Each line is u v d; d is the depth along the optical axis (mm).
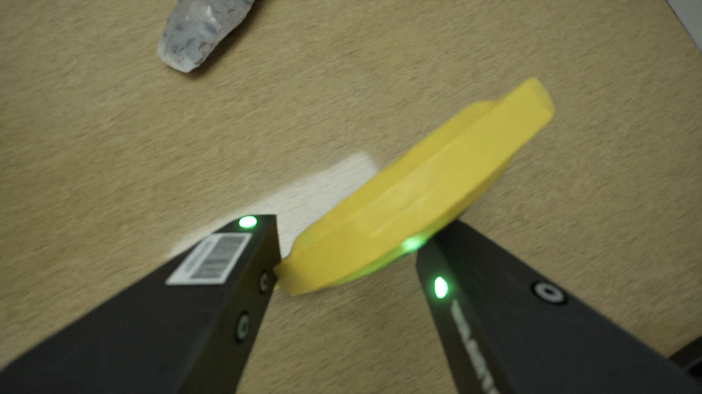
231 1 226
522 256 234
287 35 249
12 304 208
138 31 242
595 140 252
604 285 235
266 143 235
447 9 262
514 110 70
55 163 223
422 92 249
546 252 236
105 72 236
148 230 220
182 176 228
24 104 228
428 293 92
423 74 252
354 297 222
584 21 269
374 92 247
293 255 80
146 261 217
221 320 58
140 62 239
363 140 240
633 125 256
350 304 221
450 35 258
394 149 241
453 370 70
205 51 226
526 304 62
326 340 217
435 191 61
